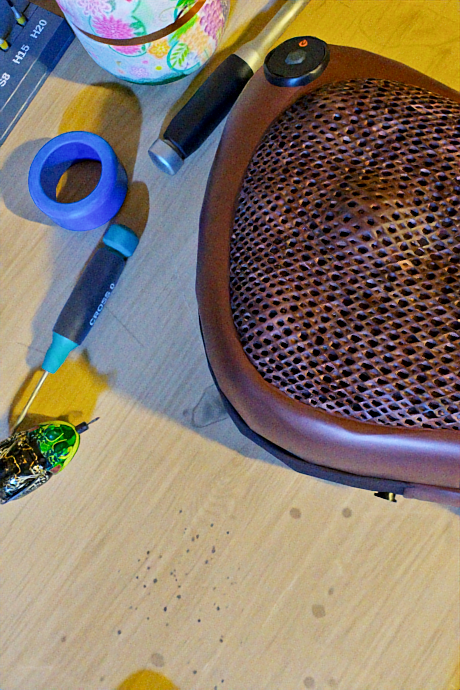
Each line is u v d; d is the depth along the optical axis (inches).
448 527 11.56
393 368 8.79
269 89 10.64
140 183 14.12
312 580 11.80
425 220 9.07
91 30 12.54
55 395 13.46
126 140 14.40
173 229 13.75
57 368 13.22
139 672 12.01
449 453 9.03
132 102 14.58
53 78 15.10
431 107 9.54
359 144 9.66
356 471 10.34
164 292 13.49
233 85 13.48
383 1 13.96
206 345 10.54
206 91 13.48
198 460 12.63
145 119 14.43
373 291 9.00
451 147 9.24
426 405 8.76
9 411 13.57
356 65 10.37
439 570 11.45
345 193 9.28
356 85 9.97
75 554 12.69
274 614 11.79
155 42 12.70
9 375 13.74
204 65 14.44
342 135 9.65
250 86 10.91
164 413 12.95
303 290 9.27
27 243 14.32
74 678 12.21
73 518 12.85
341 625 11.55
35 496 13.08
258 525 12.17
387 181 9.28
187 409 12.88
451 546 11.49
